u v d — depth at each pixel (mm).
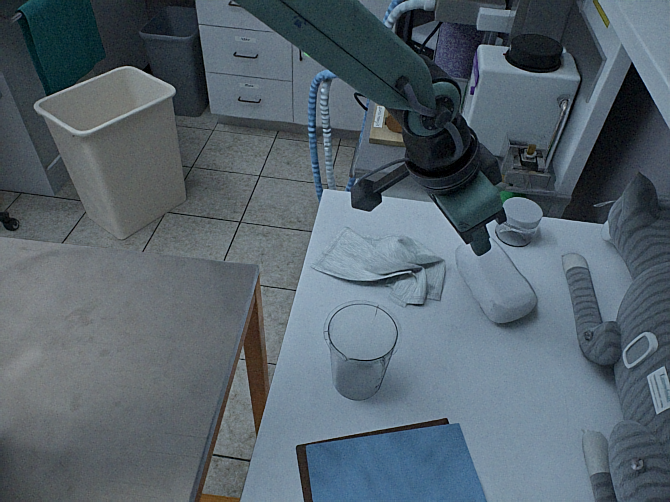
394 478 521
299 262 1978
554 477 531
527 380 609
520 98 1006
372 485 516
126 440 498
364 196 507
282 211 2179
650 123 947
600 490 503
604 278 730
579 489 523
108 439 498
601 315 683
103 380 541
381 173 1059
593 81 909
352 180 1815
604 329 575
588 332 594
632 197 593
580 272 697
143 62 2779
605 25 907
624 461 471
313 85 1459
